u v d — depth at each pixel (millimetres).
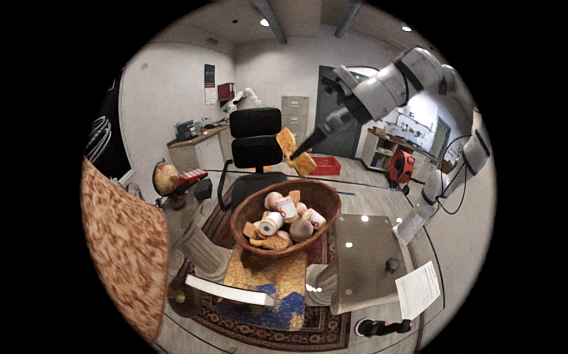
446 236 492
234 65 1726
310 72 1824
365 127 2381
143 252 75
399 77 81
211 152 1396
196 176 677
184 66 705
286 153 306
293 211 387
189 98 1137
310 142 223
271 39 1297
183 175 654
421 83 60
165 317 337
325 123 184
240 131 1000
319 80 1913
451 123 1146
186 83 936
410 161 1553
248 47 1432
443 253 464
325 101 2203
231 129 976
